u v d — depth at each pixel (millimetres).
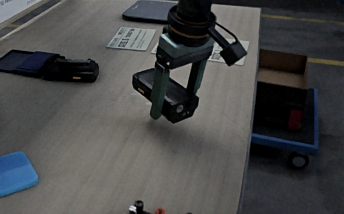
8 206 508
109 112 715
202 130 636
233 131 624
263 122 1763
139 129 657
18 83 848
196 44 518
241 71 817
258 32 1014
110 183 539
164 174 546
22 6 1176
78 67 829
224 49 480
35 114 726
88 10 1295
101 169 569
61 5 1371
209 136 619
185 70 845
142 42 1004
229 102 708
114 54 954
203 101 721
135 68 874
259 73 2005
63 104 753
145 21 1157
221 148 587
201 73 598
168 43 530
